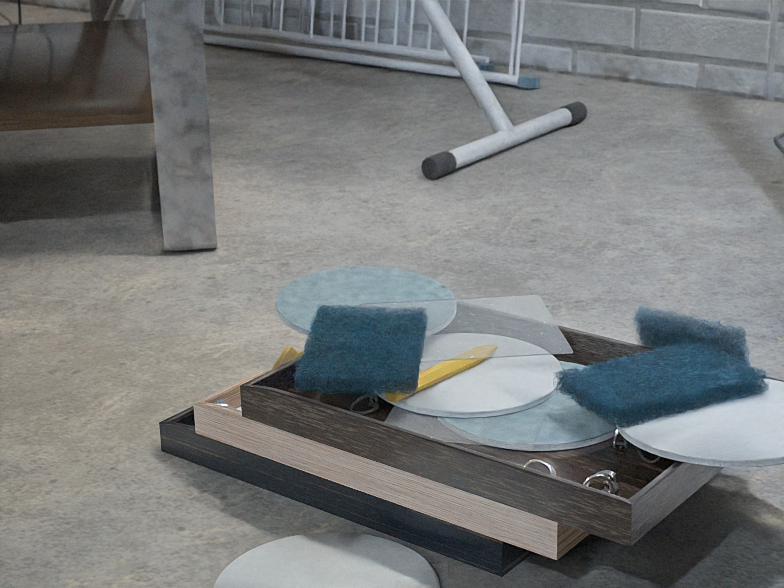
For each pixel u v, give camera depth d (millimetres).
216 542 1052
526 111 2232
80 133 2172
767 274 1541
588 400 1034
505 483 964
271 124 2195
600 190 1838
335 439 1051
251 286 1545
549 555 963
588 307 1465
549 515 949
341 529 1065
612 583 989
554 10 2438
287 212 1784
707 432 980
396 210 1781
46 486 1138
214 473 1152
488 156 1999
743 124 2127
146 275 1584
